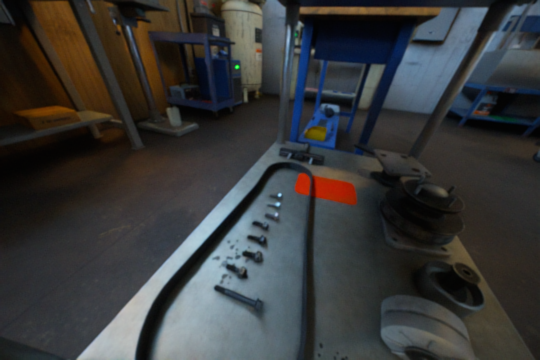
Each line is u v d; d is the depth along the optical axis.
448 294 0.316
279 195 0.534
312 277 0.356
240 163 1.308
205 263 0.366
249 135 1.778
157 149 1.408
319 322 0.295
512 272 0.720
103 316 0.522
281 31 3.245
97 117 1.291
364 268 0.379
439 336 0.210
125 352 0.252
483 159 1.646
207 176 1.144
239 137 1.719
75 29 1.329
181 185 1.051
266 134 1.831
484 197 1.143
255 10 2.415
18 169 1.081
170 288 0.315
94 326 0.502
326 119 1.520
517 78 2.170
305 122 2.268
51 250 0.676
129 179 1.068
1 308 0.522
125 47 1.650
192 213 0.875
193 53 2.354
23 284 0.577
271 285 0.339
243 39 2.525
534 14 2.274
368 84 2.819
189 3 2.152
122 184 1.025
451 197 0.405
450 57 2.719
